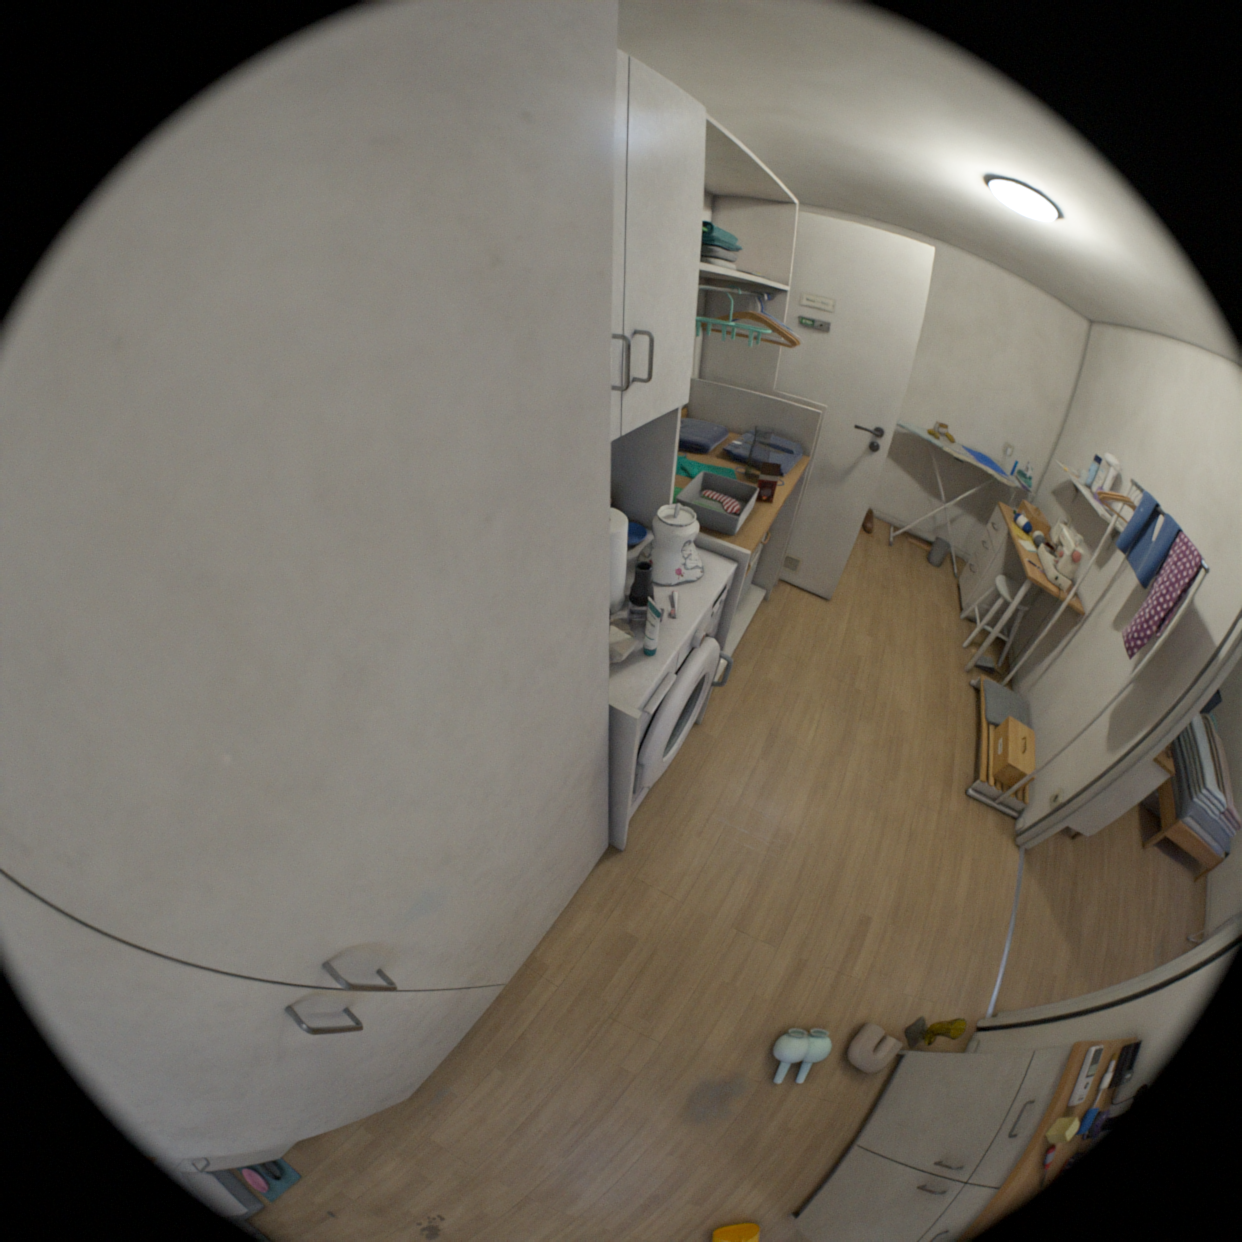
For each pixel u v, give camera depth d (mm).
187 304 69
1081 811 952
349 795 282
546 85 100
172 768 141
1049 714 1425
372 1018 410
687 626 1004
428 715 338
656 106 308
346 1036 357
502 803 531
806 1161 561
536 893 867
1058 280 769
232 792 183
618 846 1423
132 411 73
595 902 1312
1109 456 964
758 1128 707
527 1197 504
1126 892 856
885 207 1212
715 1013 1035
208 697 158
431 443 232
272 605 181
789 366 1634
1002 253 963
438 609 302
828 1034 866
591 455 386
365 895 334
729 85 428
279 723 208
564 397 315
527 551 369
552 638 474
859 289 1198
